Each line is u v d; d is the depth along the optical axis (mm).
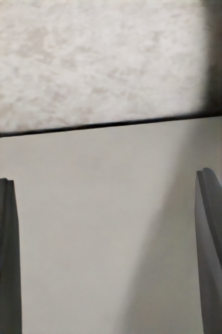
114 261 321
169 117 400
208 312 152
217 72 388
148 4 363
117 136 385
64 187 357
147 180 359
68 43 369
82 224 338
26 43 366
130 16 365
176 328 294
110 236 332
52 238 332
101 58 376
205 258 151
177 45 377
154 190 354
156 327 295
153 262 320
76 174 364
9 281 145
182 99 394
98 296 307
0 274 136
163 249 325
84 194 353
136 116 397
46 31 364
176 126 390
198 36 375
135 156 373
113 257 323
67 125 395
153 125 391
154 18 367
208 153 373
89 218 341
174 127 389
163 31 371
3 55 368
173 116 400
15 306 151
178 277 313
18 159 373
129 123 399
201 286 158
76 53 372
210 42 378
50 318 299
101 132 388
